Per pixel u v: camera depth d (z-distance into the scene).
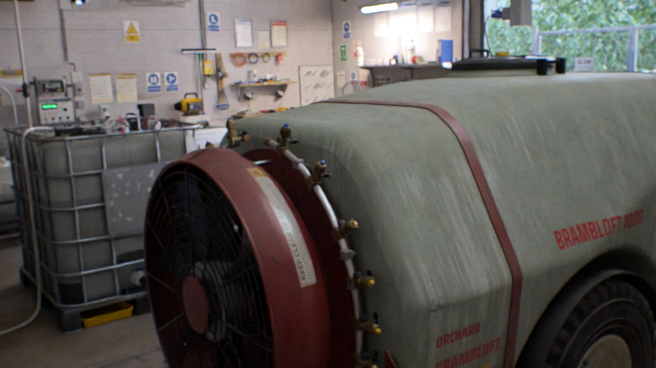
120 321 3.888
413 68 7.051
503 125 1.943
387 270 1.613
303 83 7.934
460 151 1.816
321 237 1.797
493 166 1.858
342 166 1.703
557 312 1.950
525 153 1.946
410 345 1.596
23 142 3.753
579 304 1.995
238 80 7.406
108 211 3.756
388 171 1.661
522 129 1.976
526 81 2.196
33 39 6.047
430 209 1.682
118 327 3.798
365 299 1.703
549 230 1.887
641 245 2.184
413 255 1.598
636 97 2.268
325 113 2.055
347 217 1.716
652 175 2.163
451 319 1.625
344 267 1.729
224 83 7.304
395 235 1.605
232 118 7.423
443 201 1.715
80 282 3.753
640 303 2.210
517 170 1.903
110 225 3.774
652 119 2.272
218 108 7.240
